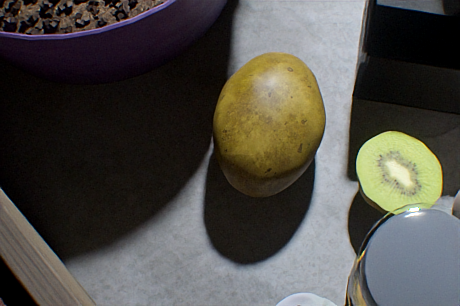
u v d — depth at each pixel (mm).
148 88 665
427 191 597
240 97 588
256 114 581
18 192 647
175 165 648
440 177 601
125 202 641
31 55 583
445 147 643
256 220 634
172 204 639
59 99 666
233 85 597
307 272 622
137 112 660
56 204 643
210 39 675
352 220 631
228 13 680
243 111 584
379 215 631
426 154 606
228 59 669
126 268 628
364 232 628
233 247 629
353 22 674
